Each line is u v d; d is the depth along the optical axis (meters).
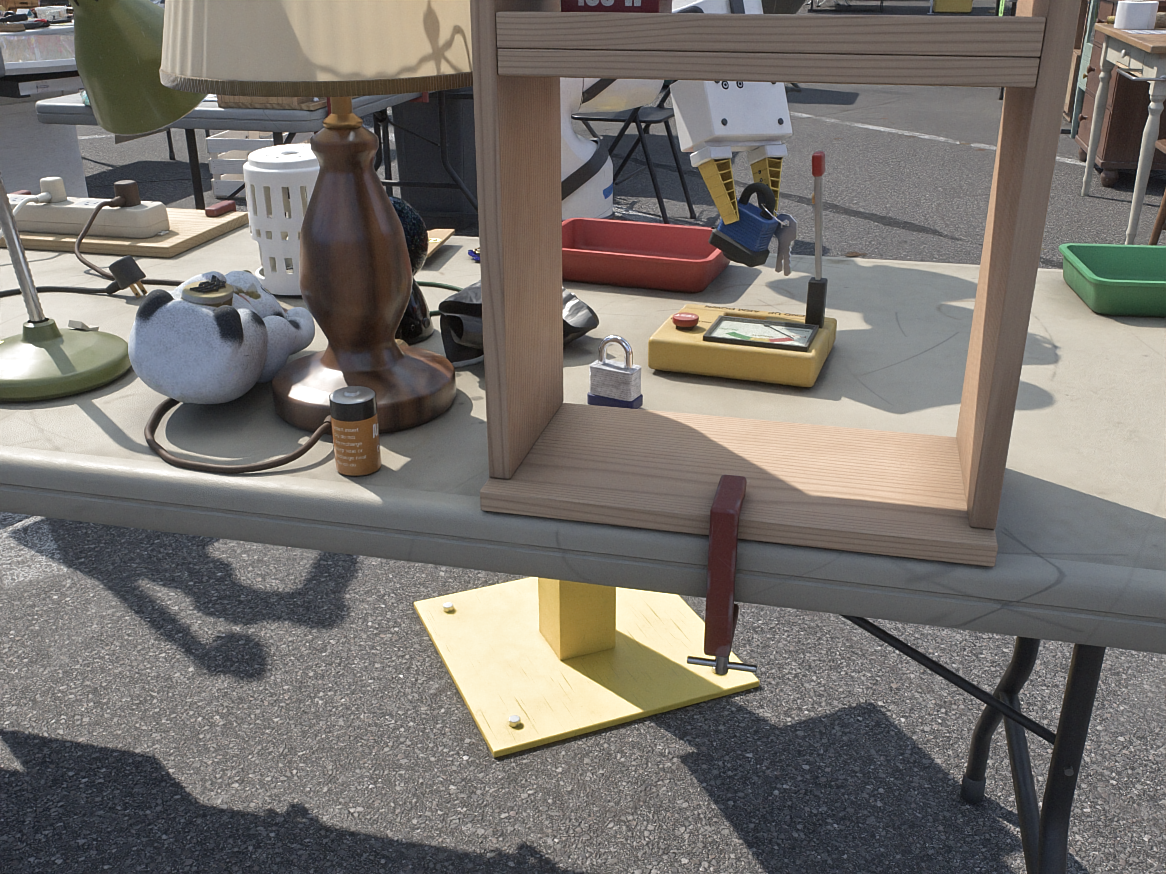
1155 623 0.697
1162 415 0.933
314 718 1.758
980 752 1.547
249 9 0.736
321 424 0.896
